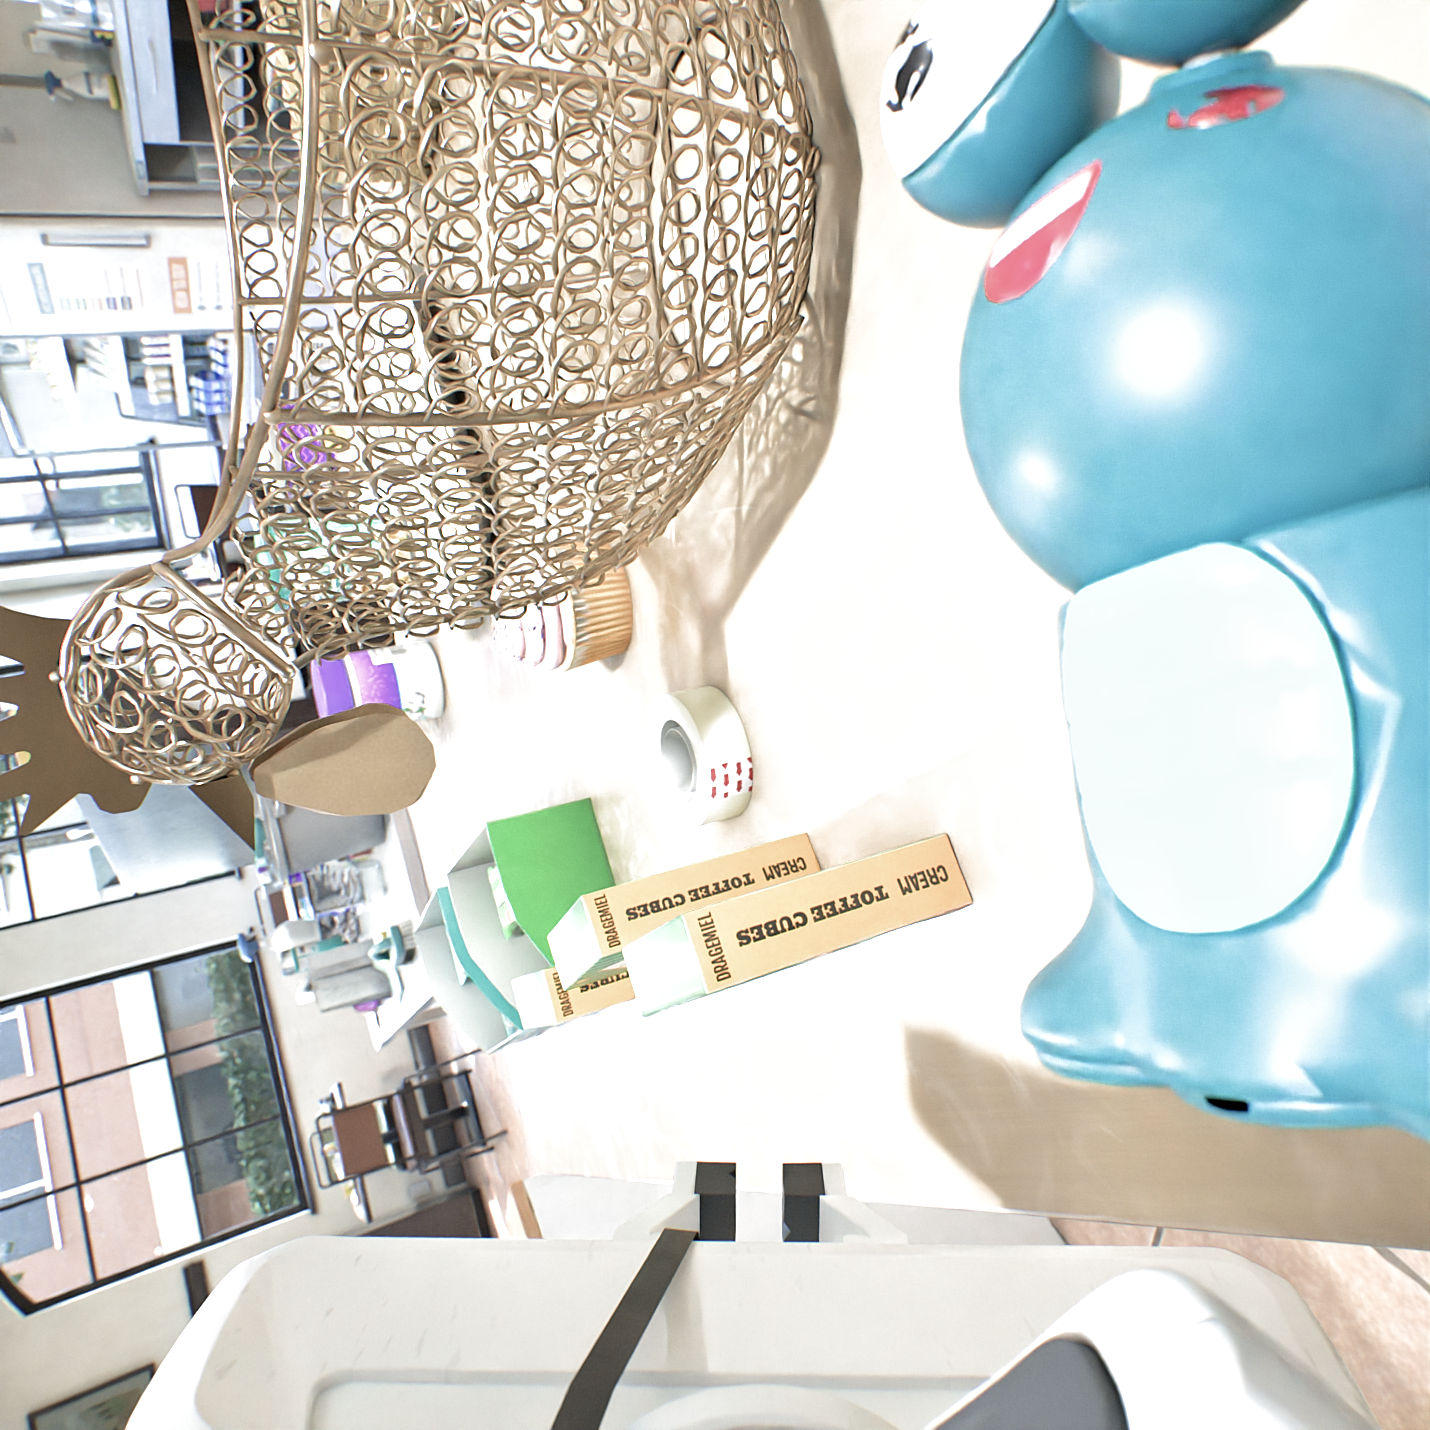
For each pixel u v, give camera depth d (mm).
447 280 662
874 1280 201
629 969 326
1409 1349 1241
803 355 341
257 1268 200
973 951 321
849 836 370
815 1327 188
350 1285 199
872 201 297
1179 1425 88
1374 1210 219
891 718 335
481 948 697
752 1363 180
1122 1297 104
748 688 415
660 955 300
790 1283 200
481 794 836
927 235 281
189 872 2891
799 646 376
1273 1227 242
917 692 321
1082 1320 105
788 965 287
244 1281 196
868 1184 405
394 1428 169
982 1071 328
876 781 349
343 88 212
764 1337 186
